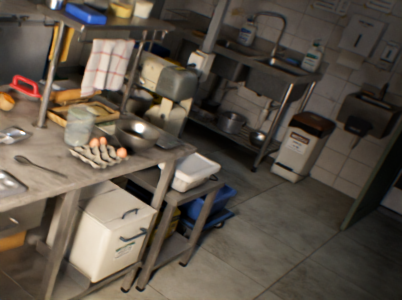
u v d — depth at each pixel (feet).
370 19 14.866
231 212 12.463
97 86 7.494
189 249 10.658
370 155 15.969
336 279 12.037
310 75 15.704
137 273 10.362
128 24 7.364
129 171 7.230
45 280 7.577
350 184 16.493
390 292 12.134
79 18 6.906
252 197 14.724
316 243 13.305
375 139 15.795
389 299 11.860
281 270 11.784
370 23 14.885
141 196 12.109
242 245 12.308
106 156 7.072
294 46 16.682
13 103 7.767
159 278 10.400
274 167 16.516
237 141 16.446
